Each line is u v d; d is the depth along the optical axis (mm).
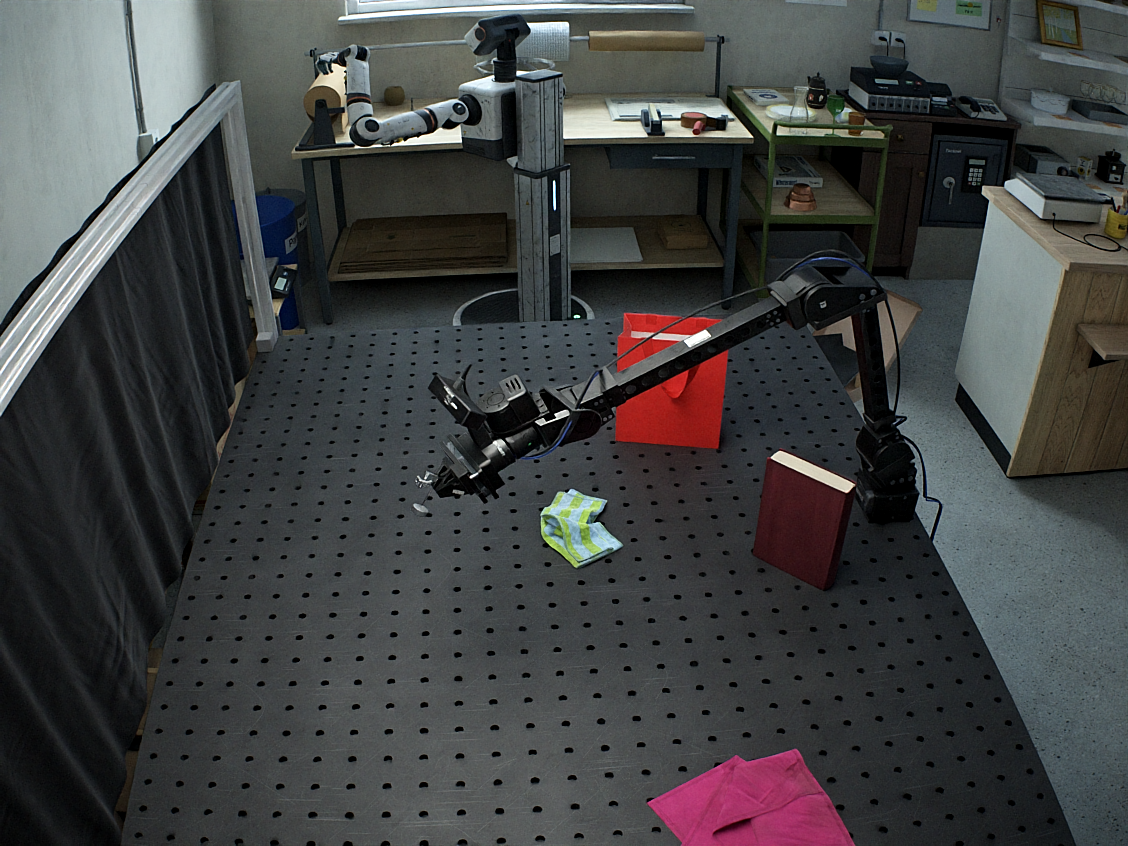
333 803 1266
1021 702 2440
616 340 2339
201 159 1888
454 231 4424
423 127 3064
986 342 3412
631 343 1853
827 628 1545
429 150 3828
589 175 4685
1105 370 3003
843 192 4249
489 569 1691
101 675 1257
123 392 1441
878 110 4095
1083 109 4253
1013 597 2793
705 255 4329
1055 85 4378
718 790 1284
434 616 1582
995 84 4447
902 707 1396
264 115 4370
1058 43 4135
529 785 1301
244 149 2047
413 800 1276
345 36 4174
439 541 1739
